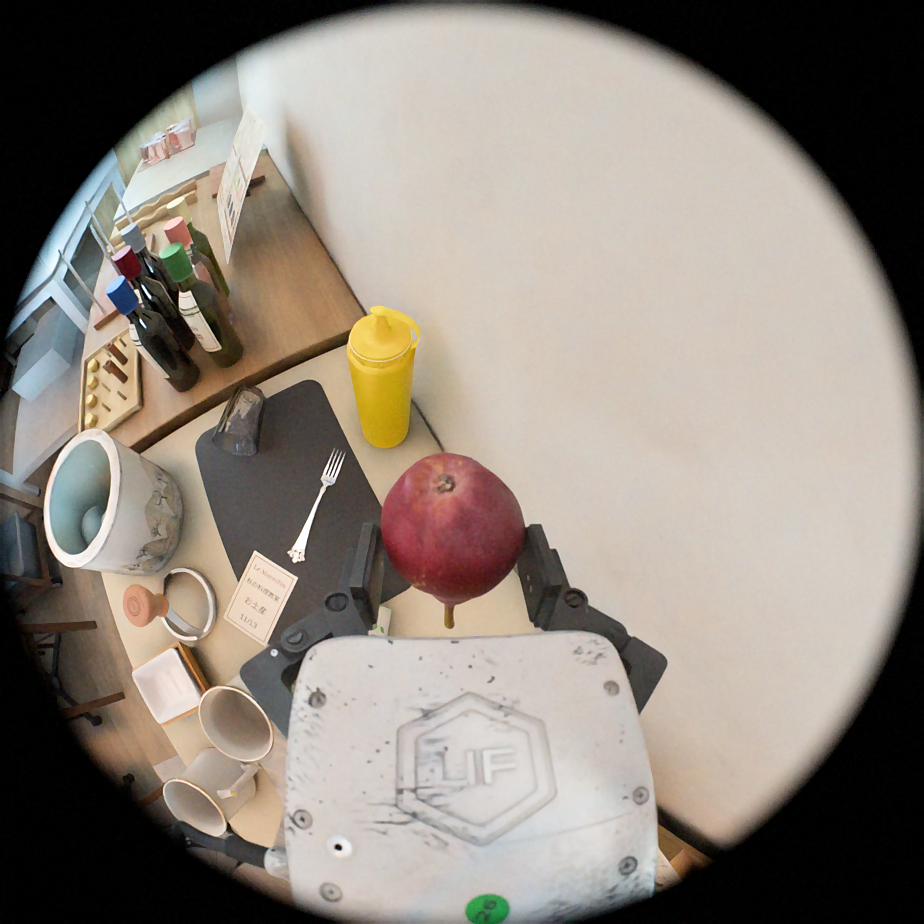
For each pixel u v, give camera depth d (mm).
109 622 850
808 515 96
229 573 403
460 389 373
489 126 139
